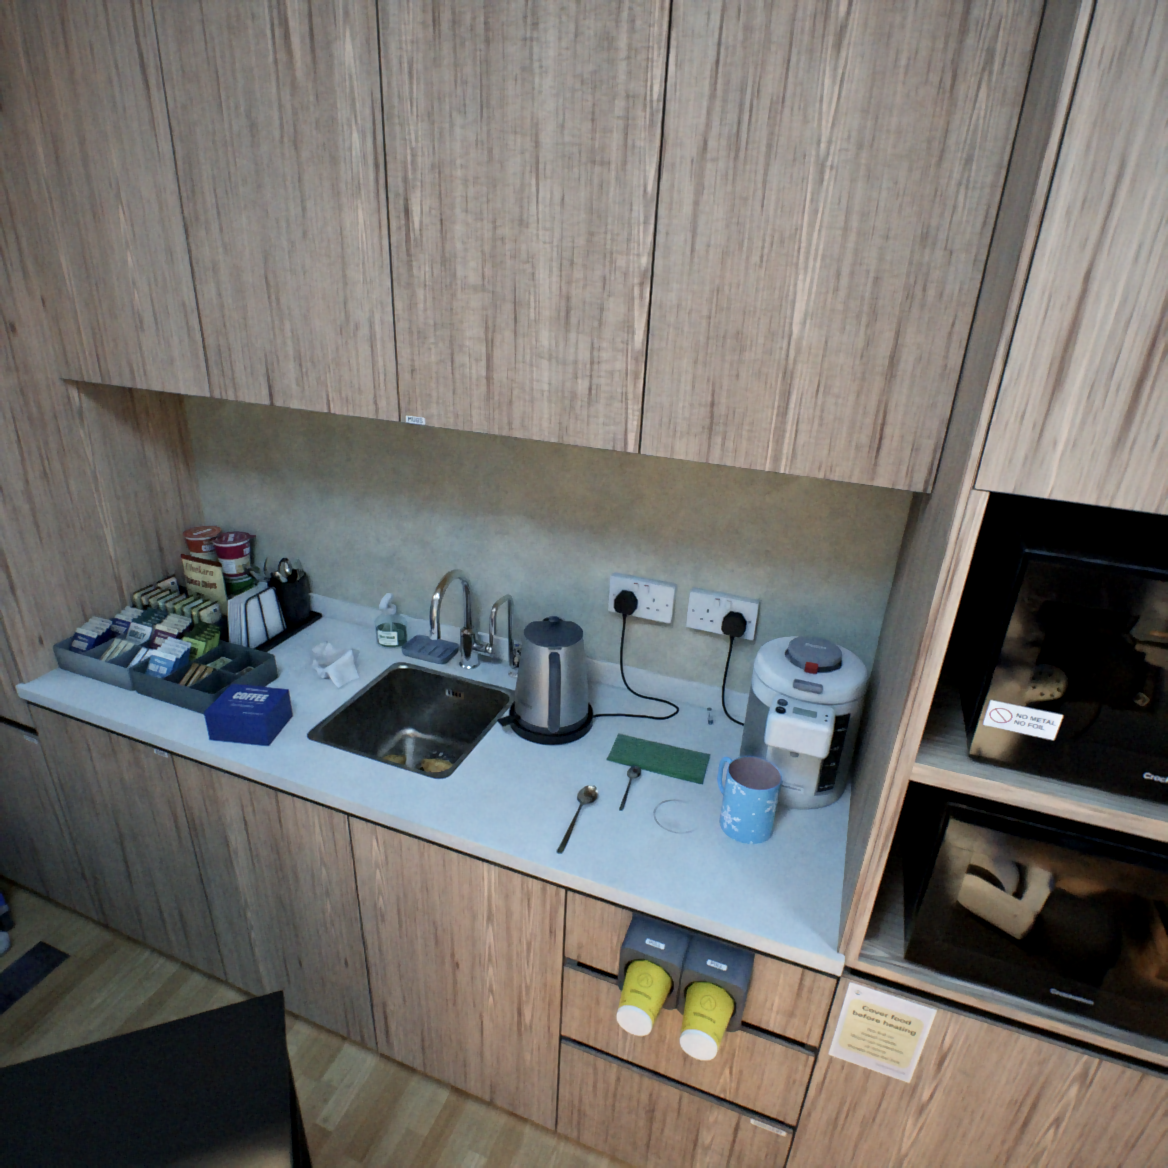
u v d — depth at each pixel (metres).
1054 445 0.757
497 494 1.691
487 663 1.840
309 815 1.456
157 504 1.917
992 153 0.884
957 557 0.834
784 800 1.394
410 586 1.887
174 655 1.667
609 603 1.660
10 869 2.081
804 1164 1.316
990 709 0.908
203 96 1.235
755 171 0.984
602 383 1.172
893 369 1.013
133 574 1.888
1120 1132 1.044
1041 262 0.703
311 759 1.474
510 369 1.220
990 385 0.758
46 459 1.625
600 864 1.253
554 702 1.449
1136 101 0.634
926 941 1.056
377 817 1.359
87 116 1.334
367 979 1.605
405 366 1.289
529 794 1.407
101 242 1.431
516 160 1.090
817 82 0.921
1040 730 0.895
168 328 1.450
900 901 1.205
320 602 2.014
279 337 1.362
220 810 1.565
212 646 1.755
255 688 1.572
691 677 1.686
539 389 1.214
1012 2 0.824
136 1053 1.046
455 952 1.451
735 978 1.123
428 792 1.401
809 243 0.993
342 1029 1.727
